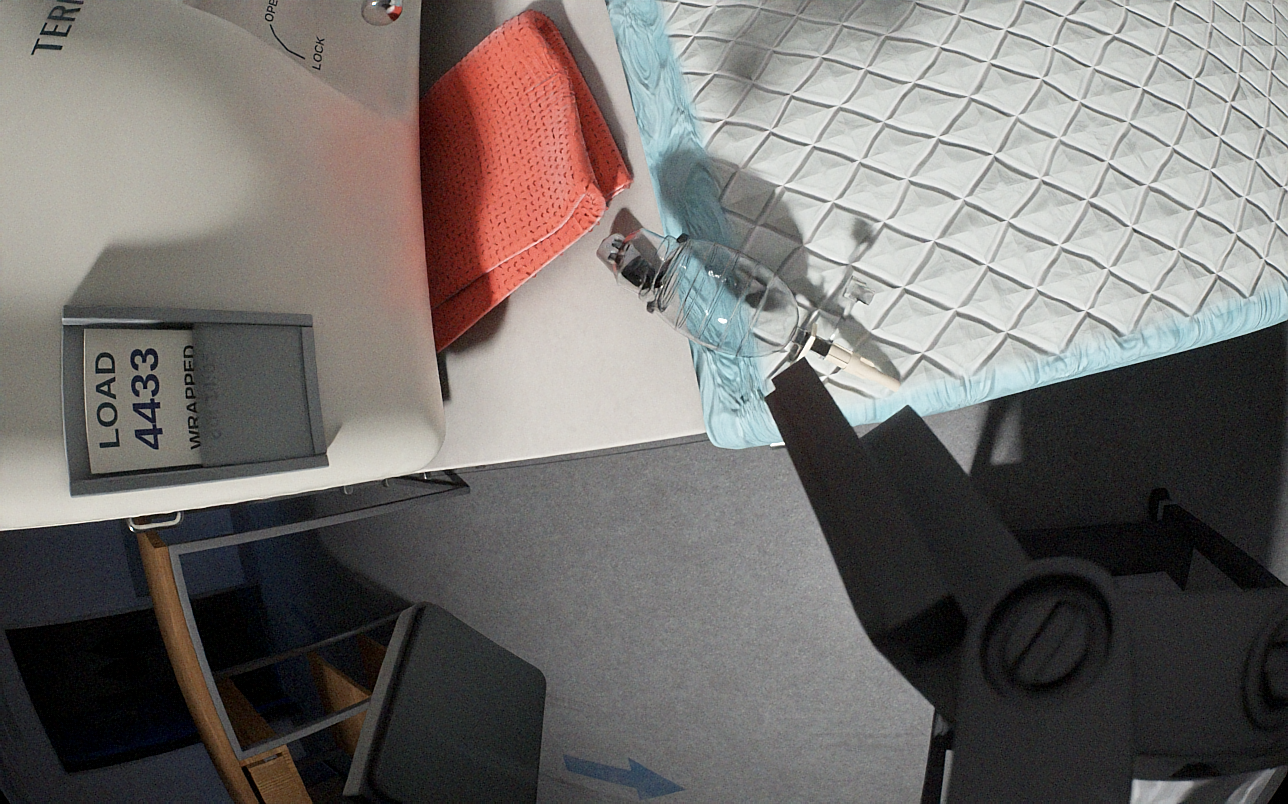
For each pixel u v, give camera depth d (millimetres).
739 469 1169
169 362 127
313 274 187
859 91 193
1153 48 119
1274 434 513
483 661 83
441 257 292
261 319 158
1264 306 102
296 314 171
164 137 114
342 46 223
